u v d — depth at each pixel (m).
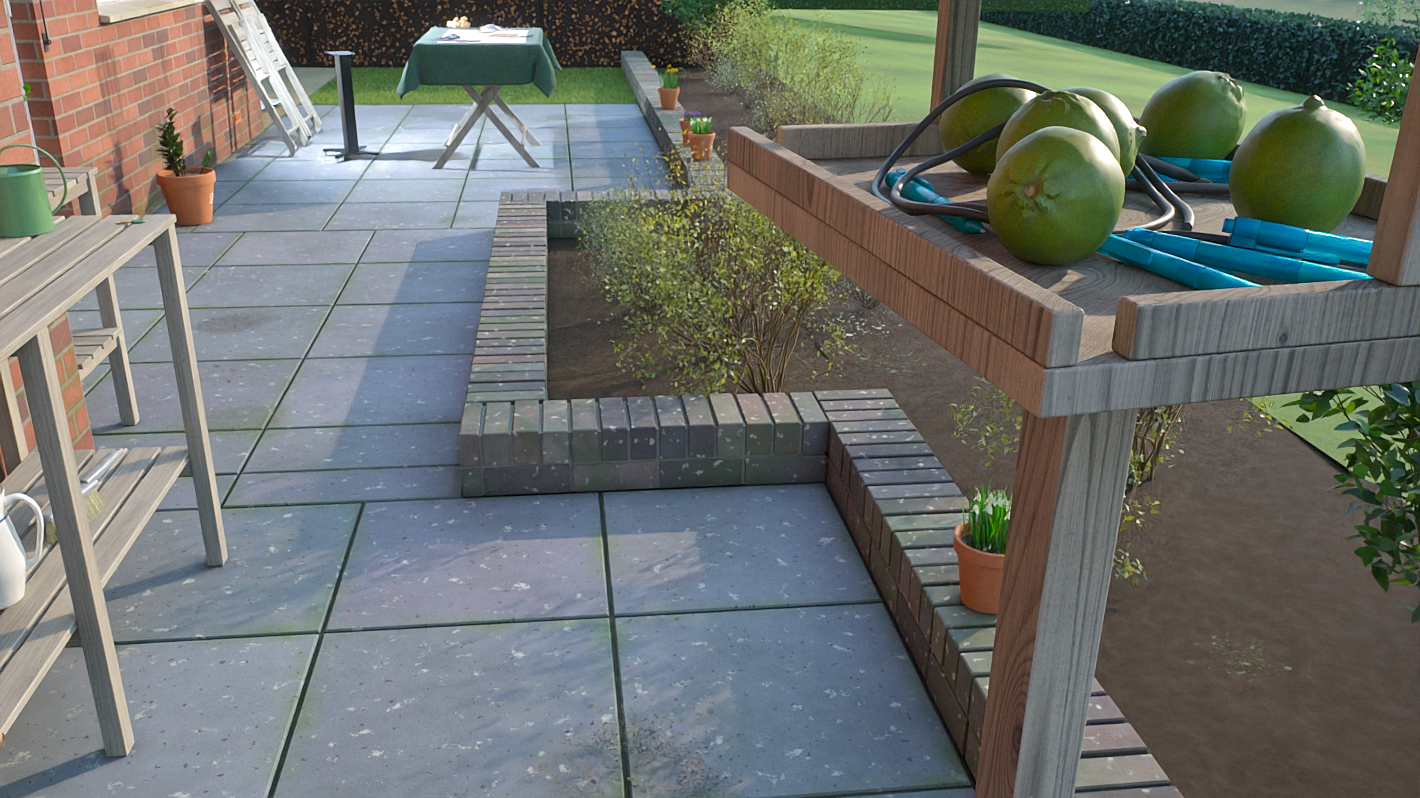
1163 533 2.895
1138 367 0.438
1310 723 2.210
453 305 4.527
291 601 2.550
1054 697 0.747
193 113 6.620
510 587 2.614
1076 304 0.503
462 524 2.884
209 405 3.562
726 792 2.008
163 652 2.363
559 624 2.479
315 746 2.102
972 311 0.477
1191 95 0.729
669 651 2.395
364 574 2.657
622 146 7.794
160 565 2.683
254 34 7.434
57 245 2.188
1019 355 0.445
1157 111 0.743
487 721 2.175
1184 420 3.551
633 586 2.626
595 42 11.881
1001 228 0.541
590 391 3.715
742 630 2.470
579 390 3.722
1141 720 2.213
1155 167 0.724
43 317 1.793
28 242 2.198
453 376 3.821
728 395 3.218
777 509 2.982
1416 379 0.477
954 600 2.257
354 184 6.571
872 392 3.262
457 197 6.290
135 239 2.230
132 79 5.679
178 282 2.433
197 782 2.010
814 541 2.830
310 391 3.681
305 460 3.213
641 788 2.014
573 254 5.244
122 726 2.050
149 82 5.917
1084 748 1.852
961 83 0.808
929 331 0.518
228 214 5.849
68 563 1.917
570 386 3.753
